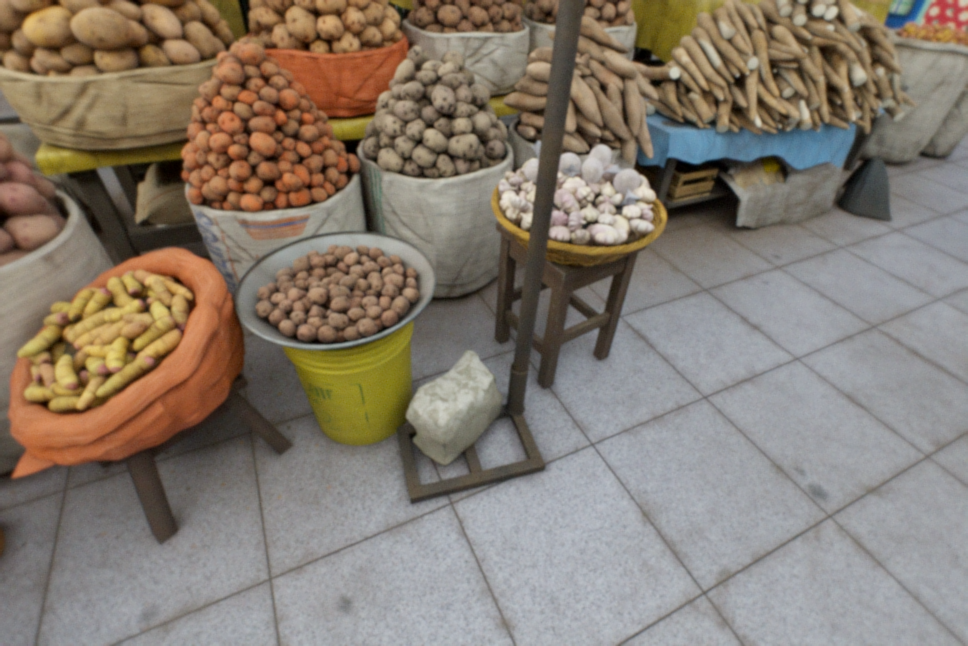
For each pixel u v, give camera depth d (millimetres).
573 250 1017
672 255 1974
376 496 1119
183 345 852
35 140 1758
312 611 932
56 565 978
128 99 1265
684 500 1141
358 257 1113
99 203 1495
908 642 931
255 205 1201
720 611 960
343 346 883
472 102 1433
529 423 1296
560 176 1176
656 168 2074
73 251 1038
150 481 969
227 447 1204
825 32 1764
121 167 1830
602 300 1724
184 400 871
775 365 1503
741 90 1842
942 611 976
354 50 1503
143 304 914
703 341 1576
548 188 879
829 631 940
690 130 1799
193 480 1132
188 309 927
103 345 877
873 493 1175
